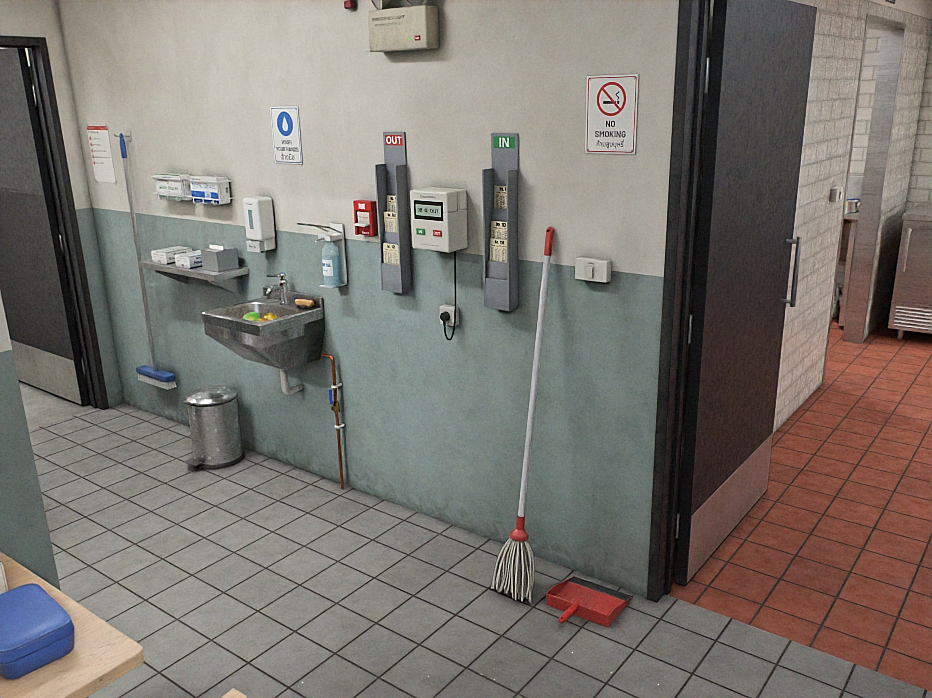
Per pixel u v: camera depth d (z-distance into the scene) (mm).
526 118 2758
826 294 4759
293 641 2773
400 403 3498
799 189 3963
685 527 2948
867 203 5564
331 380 3740
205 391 4036
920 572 3086
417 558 3250
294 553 3306
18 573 1857
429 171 3073
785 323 4170
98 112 4343
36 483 2095
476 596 2996
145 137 4140
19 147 4580
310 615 2909
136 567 3236
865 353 5604
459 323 3177
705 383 2813
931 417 4509
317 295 3647
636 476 2858
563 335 2893
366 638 2779
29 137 4482
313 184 3477
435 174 3059
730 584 3035
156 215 4261
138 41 3968
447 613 2902
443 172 3033
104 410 4889
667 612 2880
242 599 3012
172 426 4624
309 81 3335
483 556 3253
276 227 3698
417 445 3501
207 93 3751
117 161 4354
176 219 4161
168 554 3322
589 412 2910
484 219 2895
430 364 3329
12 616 1578
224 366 4239
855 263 5708
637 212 2598
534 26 2651
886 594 2957
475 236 3019
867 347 5730
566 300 2847
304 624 2860
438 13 2866
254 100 3568
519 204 2864
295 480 3936
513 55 2726
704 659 2640
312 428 3919
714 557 3211
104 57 4177
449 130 2967
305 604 2973
